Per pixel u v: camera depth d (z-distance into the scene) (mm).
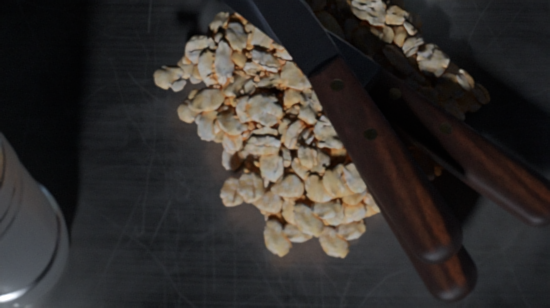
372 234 427
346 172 420
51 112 455
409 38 454
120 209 434
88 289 417
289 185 419
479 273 419
